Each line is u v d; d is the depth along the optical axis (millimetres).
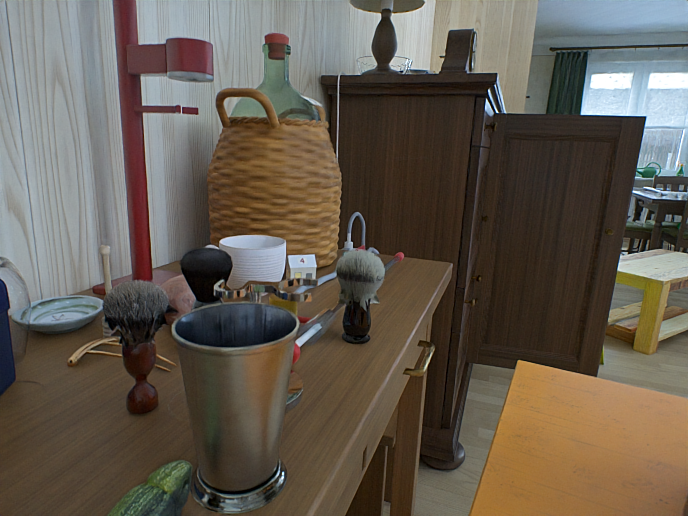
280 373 279
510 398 483
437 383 1551
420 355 955
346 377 462
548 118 1786
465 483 1540
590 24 5217
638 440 420
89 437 354
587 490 354
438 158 1395
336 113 1478
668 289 2540
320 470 328
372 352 521
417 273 860
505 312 2006
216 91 947
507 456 390
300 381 432
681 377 2352
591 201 1822
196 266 463
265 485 299
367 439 408
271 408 282
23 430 360
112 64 700
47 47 602
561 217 1863
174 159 853
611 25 5224
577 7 4638
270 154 767
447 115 1361
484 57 2919
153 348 381
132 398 382
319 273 834
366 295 525
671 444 416
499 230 1937
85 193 683
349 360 499
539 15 4956
